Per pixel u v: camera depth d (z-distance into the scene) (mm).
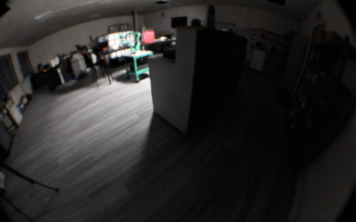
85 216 476
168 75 1009
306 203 260
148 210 640
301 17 1083
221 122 1402
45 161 747
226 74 1267
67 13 1918
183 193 762
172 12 5301
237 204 629
